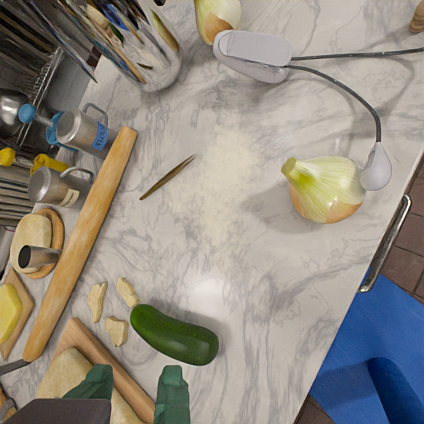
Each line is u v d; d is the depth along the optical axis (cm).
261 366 27.9
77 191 44.8
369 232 25.6
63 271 41.7
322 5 33.2
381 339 90.5
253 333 29.1
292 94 32.7
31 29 137.7
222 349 30.4
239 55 29.1
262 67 30.0
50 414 7.6
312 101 31.2
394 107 26.8
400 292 90.6
